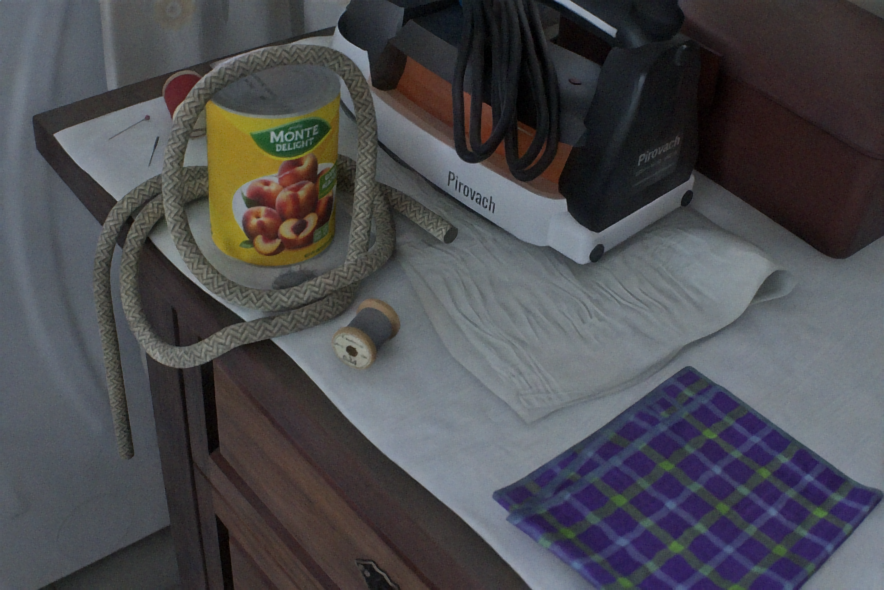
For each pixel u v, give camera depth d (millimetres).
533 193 624
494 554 470
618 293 619
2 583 1185
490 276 620
